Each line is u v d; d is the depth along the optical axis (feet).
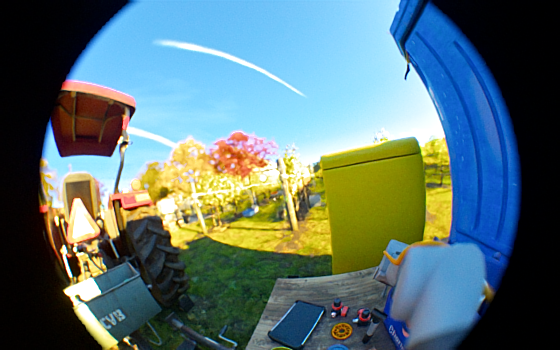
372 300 1.115
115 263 1.531
